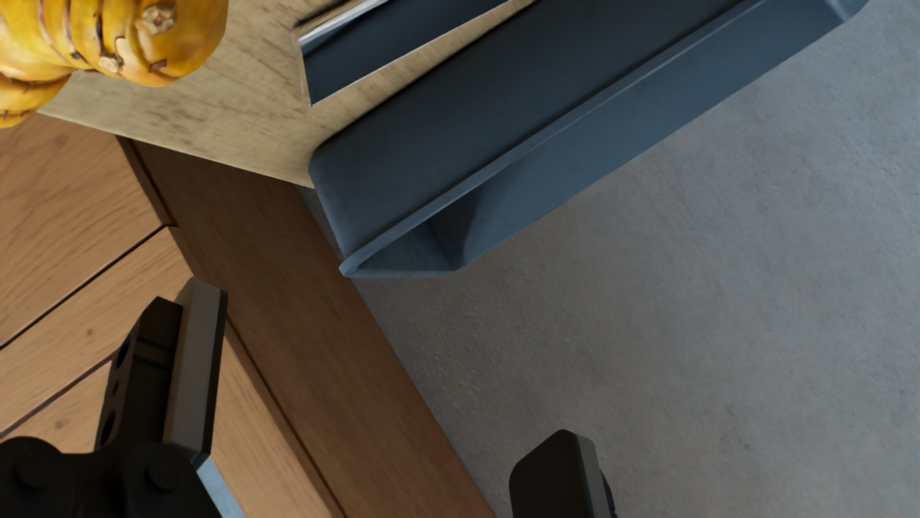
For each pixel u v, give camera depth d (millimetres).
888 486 920
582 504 183
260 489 631
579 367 983
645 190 974
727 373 955
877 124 930
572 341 985
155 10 119
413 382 1015
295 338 755
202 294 154
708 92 601
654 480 966
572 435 195
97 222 658
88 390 657
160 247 648
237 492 634
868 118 932
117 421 133
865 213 931
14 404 669
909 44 924
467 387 1005
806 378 940
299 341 759
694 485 958
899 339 922
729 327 956
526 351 994
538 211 620
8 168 674
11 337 672
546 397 989
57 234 664
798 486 938
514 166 620
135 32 121
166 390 141
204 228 710
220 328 152
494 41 383
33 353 666
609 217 981
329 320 863
